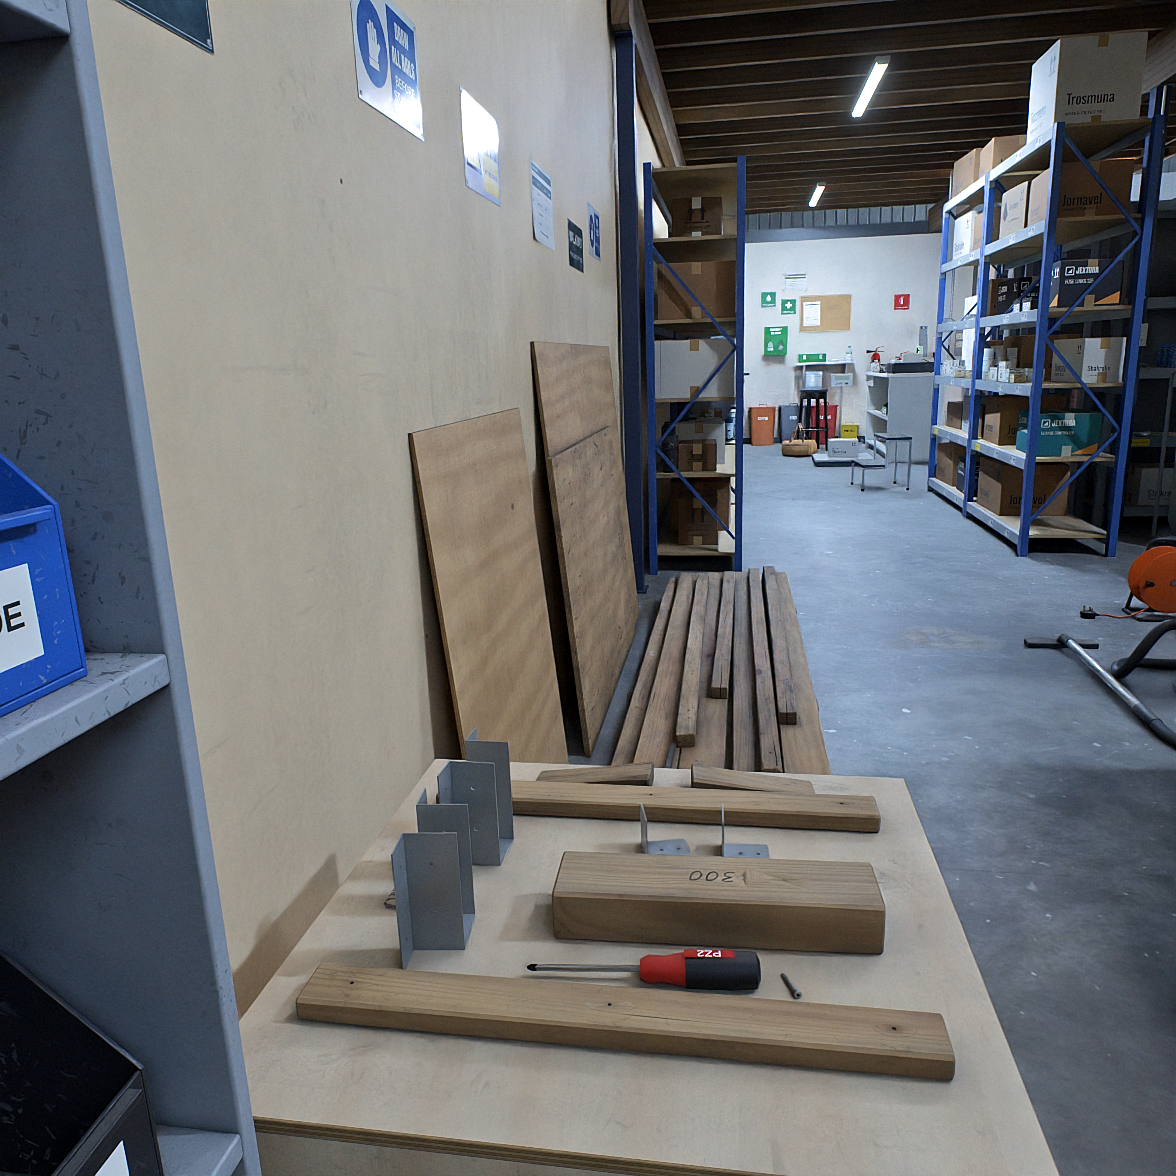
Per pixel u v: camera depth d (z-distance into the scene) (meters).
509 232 2.250
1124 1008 1.605
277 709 1.126
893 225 11.150
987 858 2.091
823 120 6.858
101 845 0.411
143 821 0.404
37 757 0.310
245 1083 0.443
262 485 1.086
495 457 2.067
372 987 0.751
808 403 10.735
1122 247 5.373
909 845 0.980
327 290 1.255
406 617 1.565
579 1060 0.694
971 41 5.104
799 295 11.525
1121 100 4.618
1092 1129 1.360
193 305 0.946
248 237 1.051
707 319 4.603
